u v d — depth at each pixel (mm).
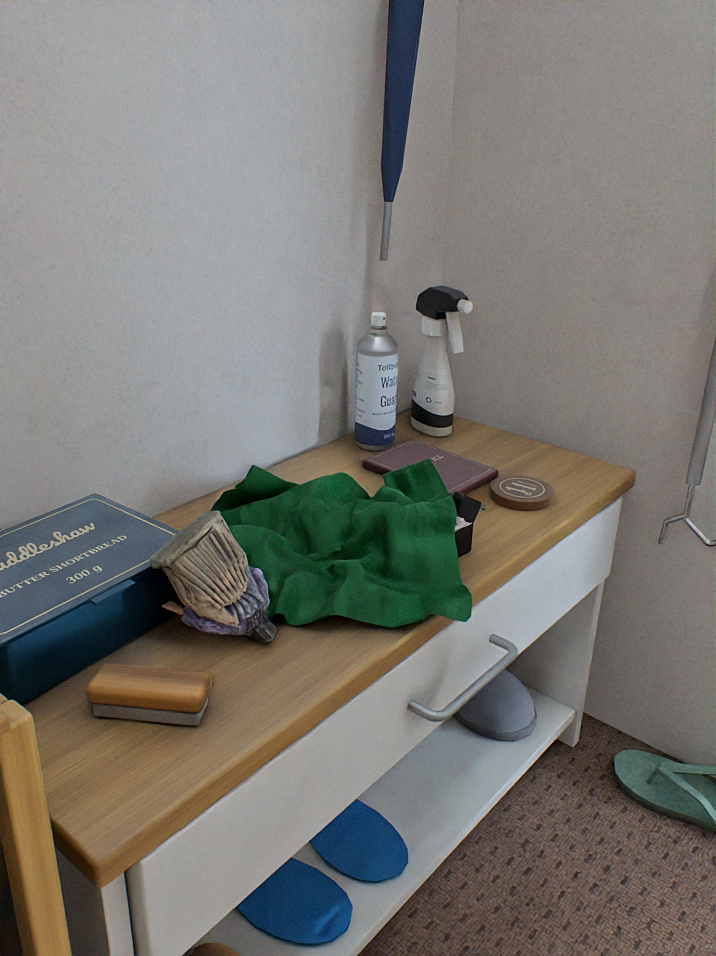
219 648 738
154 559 716
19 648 646
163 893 599
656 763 1231
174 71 826
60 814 573
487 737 1188
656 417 1115
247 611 727
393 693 771
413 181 1150
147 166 832
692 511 1124
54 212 774
